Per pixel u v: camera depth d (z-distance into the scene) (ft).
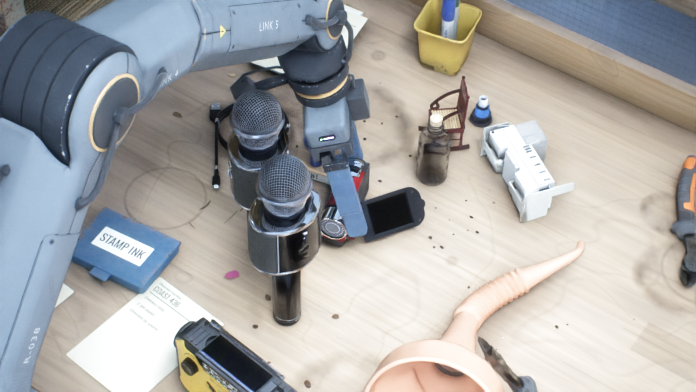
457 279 5.682
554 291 5.654
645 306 5.615
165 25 4.106
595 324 5.553
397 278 5.679
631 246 5.812
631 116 6.294
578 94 6.376
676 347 5.490
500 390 4.919
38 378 5.333
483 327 5.532
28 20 3.854
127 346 5.432
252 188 5.276
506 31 6.508
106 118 3.831
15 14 5.797
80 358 5.392
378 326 5.524
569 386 5.363
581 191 6.001
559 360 5.439
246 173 5.223
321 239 5.800
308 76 5.196
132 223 5.762
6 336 3.906
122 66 3.839
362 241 5.798
